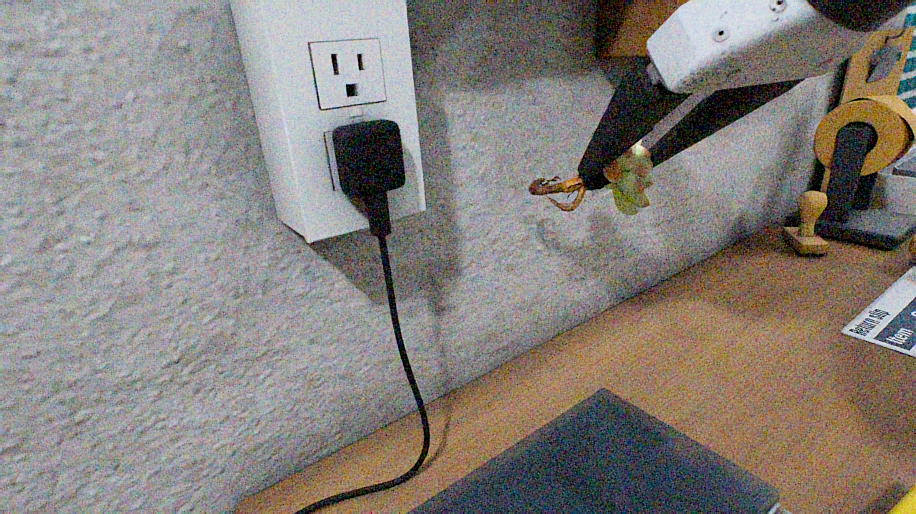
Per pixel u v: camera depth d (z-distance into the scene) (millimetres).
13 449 243
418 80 315
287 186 254
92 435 262
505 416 379
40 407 245
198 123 250
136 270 252
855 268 560
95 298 245
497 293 413
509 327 434
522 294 431
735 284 544
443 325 387
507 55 351
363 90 243
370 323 346
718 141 553
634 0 362
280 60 218
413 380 297
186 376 282
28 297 230
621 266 509
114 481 275
